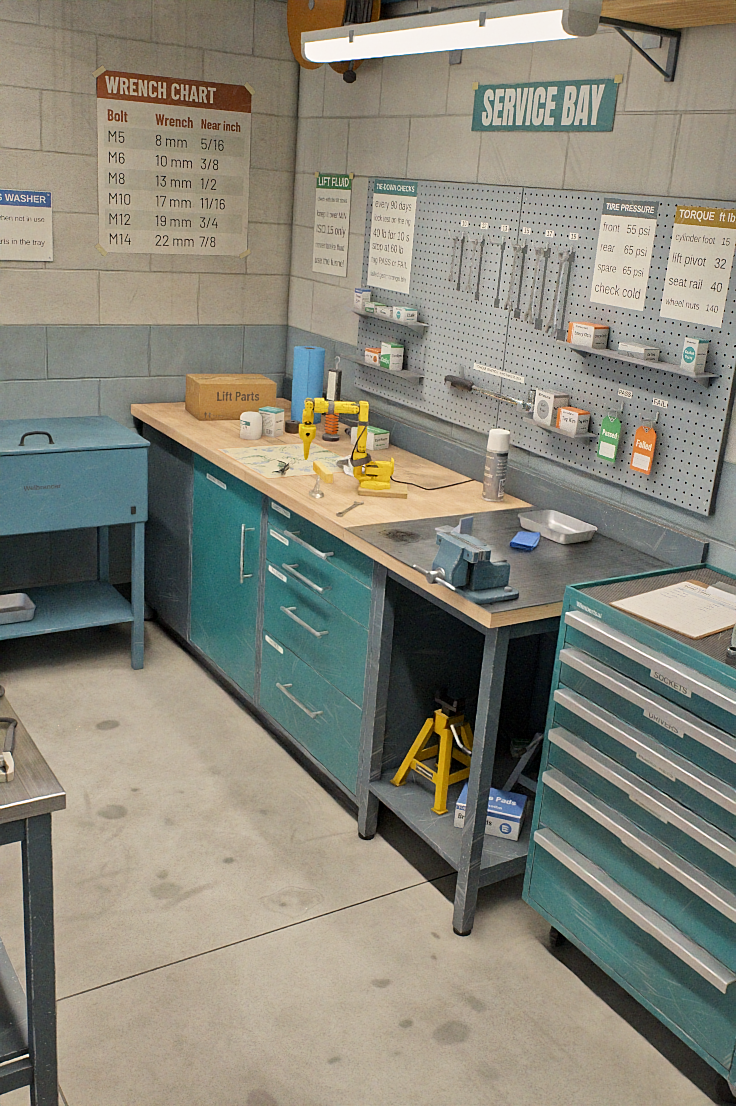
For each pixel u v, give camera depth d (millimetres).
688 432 2735
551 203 3064
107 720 3693
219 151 4142
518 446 3305
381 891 2911
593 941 2505
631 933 2393
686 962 2214
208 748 3564
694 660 2150
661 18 2480
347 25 3167
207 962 2601
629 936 2400
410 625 3018
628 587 2499
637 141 2805
